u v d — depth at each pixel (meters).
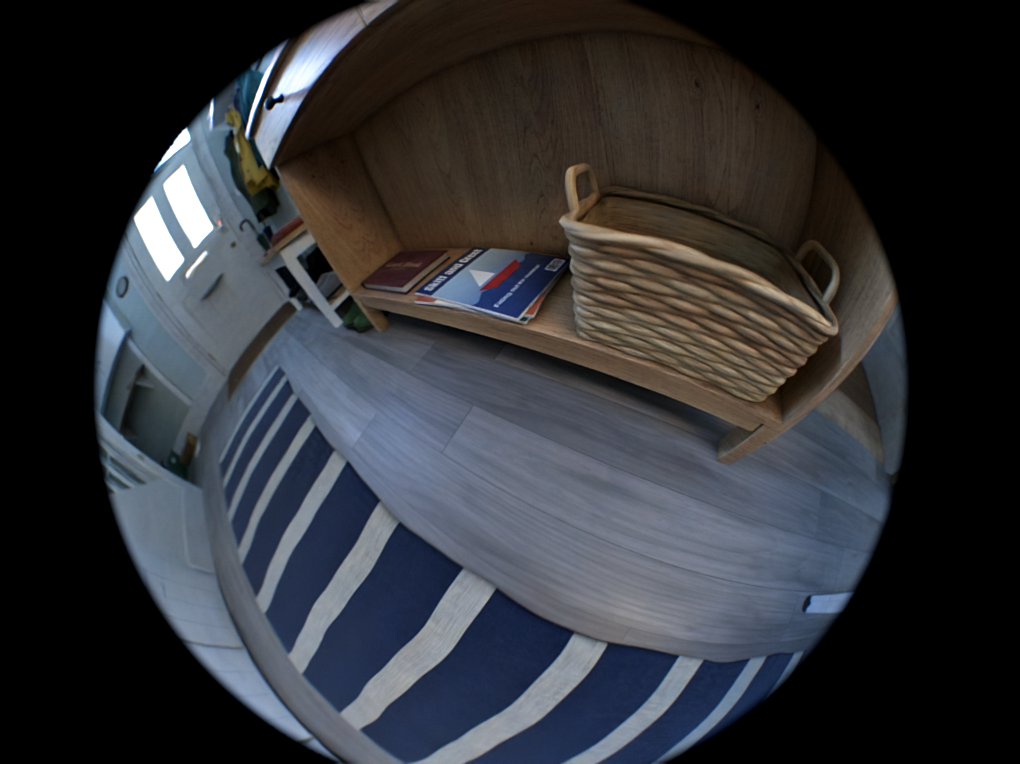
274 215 0.973
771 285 0.105
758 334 0.146
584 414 0.452
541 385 0.509
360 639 0.249
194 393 0.879
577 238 0.200
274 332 1.188
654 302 0.209
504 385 0.529
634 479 0.362
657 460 0.368
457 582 0.319
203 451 0.749
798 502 0.198
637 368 0.295
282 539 0.391
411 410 0.544
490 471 0.429
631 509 0.336
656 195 0.246
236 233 0.835
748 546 0.216
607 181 0.287
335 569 0.345
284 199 0.765
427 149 0.357
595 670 0.181
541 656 0.217
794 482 0.225
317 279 0.932
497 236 0.510
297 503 0.449
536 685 0.181
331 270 0.983
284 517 0.429
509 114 0.241
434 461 0.461
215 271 0.809
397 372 0.626
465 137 0.310
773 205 0.123
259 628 0.202
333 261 0.519
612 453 0.398
